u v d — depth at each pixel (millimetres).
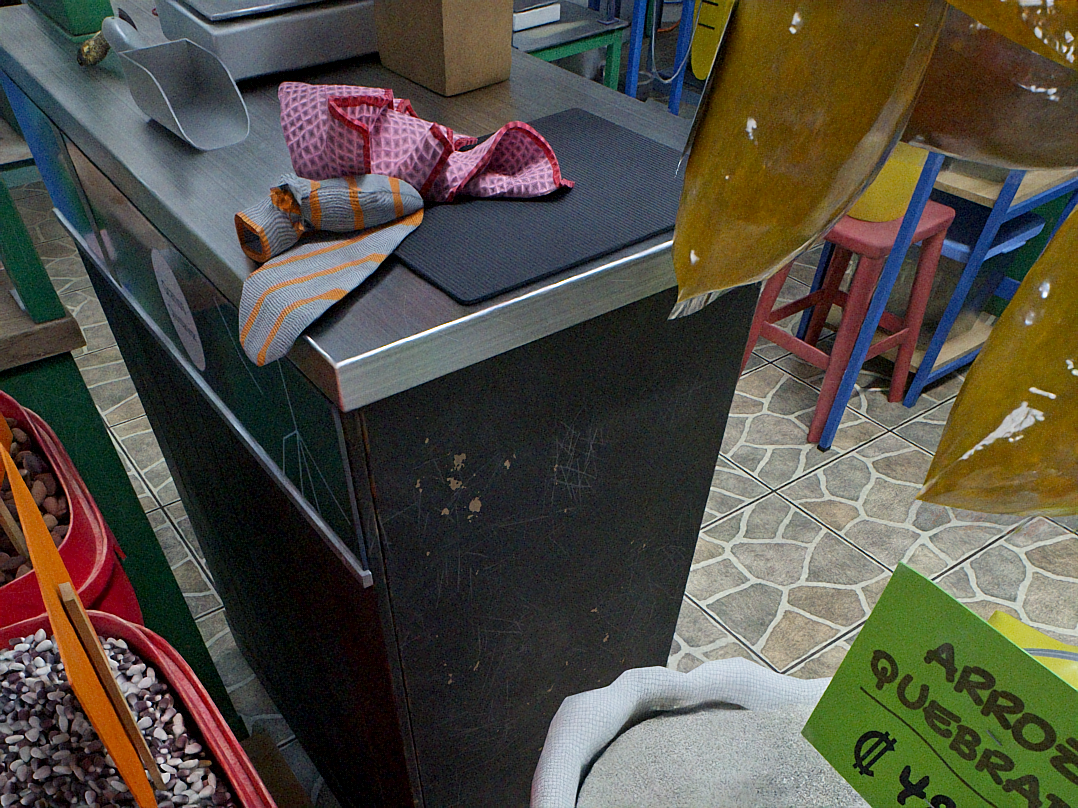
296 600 893
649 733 614
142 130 667
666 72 3079
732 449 2012
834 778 578
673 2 4088
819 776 588
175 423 1028
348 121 495
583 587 773
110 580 628
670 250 526
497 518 635
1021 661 395
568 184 558
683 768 572
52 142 819
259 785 488
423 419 527
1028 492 1874
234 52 704
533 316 498
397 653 680
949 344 2106
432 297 488
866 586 1706
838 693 511
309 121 536
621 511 724
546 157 554
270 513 795
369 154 512
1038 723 399
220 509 1046
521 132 548
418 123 543
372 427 508
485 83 710
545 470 629
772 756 599
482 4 668
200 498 1152
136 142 652
